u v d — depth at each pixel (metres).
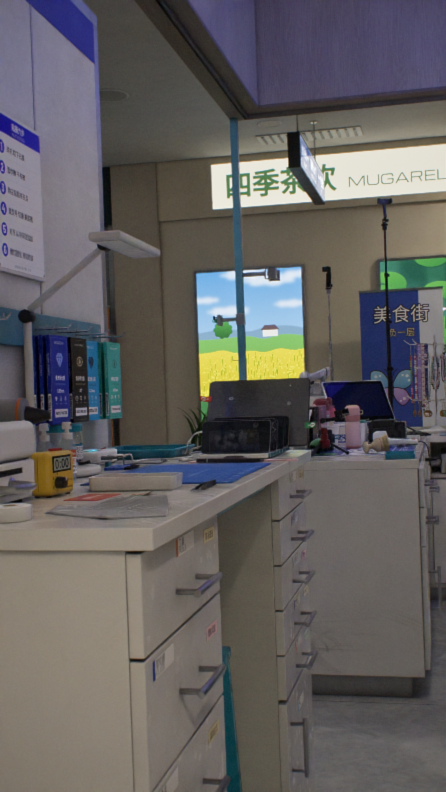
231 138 5.269
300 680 2.128
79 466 1.760
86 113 2.312
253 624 1.952
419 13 4.919
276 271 5.263
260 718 1.952
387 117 8.750
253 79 5.001
